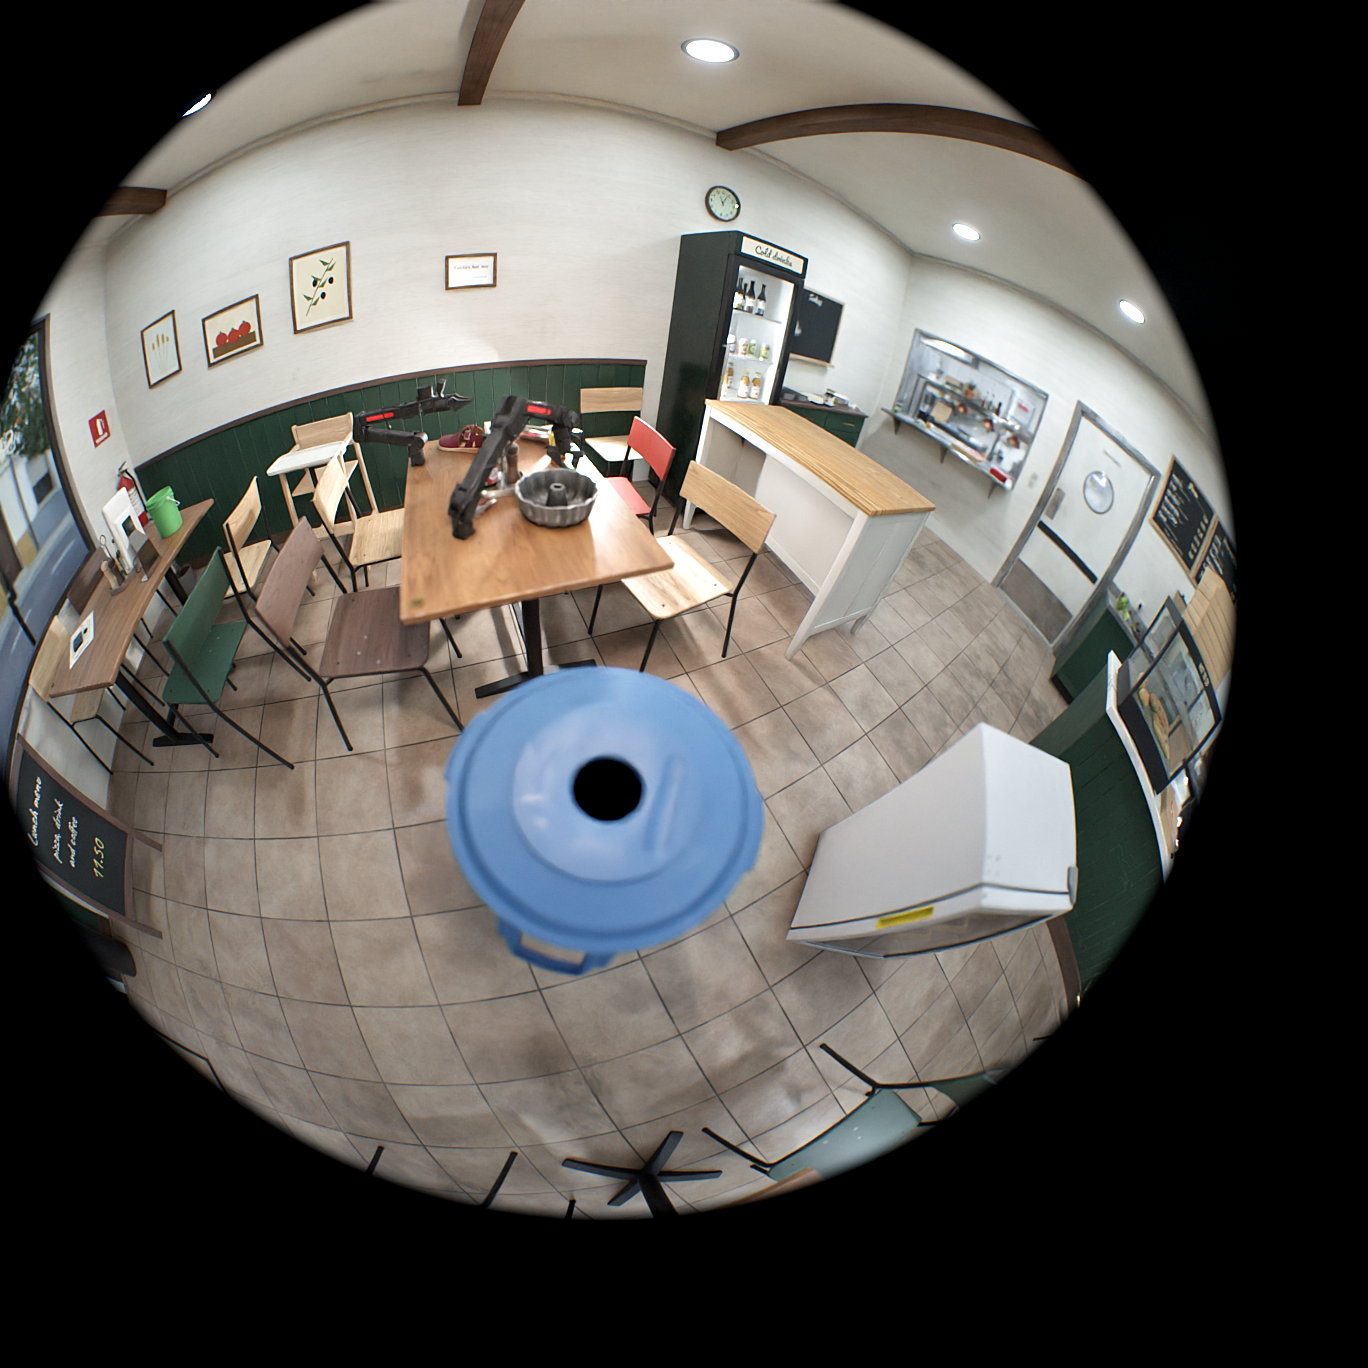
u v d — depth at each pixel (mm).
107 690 839
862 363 3009
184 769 938
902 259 2188
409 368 1915
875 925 534
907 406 3614
